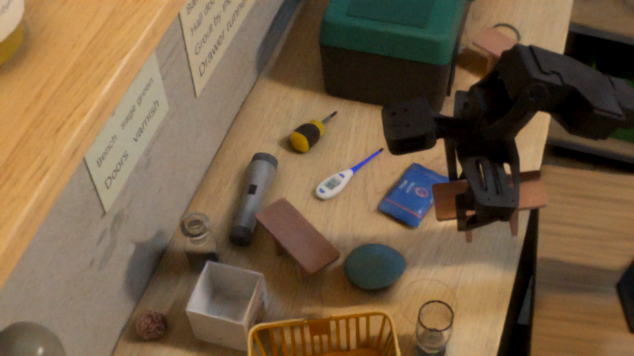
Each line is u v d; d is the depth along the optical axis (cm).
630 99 80.0
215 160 124.0
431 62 118.1
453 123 80.1
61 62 49.5
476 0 144.0
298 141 122.0
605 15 188.0
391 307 107.3
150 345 105.4
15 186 43.6
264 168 118.0
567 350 119.0
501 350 178.9
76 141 45.9
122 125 93.7
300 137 121.7
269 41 136.7
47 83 48.4
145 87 97.0
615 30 184.9
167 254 114.0
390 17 117.9
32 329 62.1
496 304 106.7
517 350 177.2
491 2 143.5
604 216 133.4
